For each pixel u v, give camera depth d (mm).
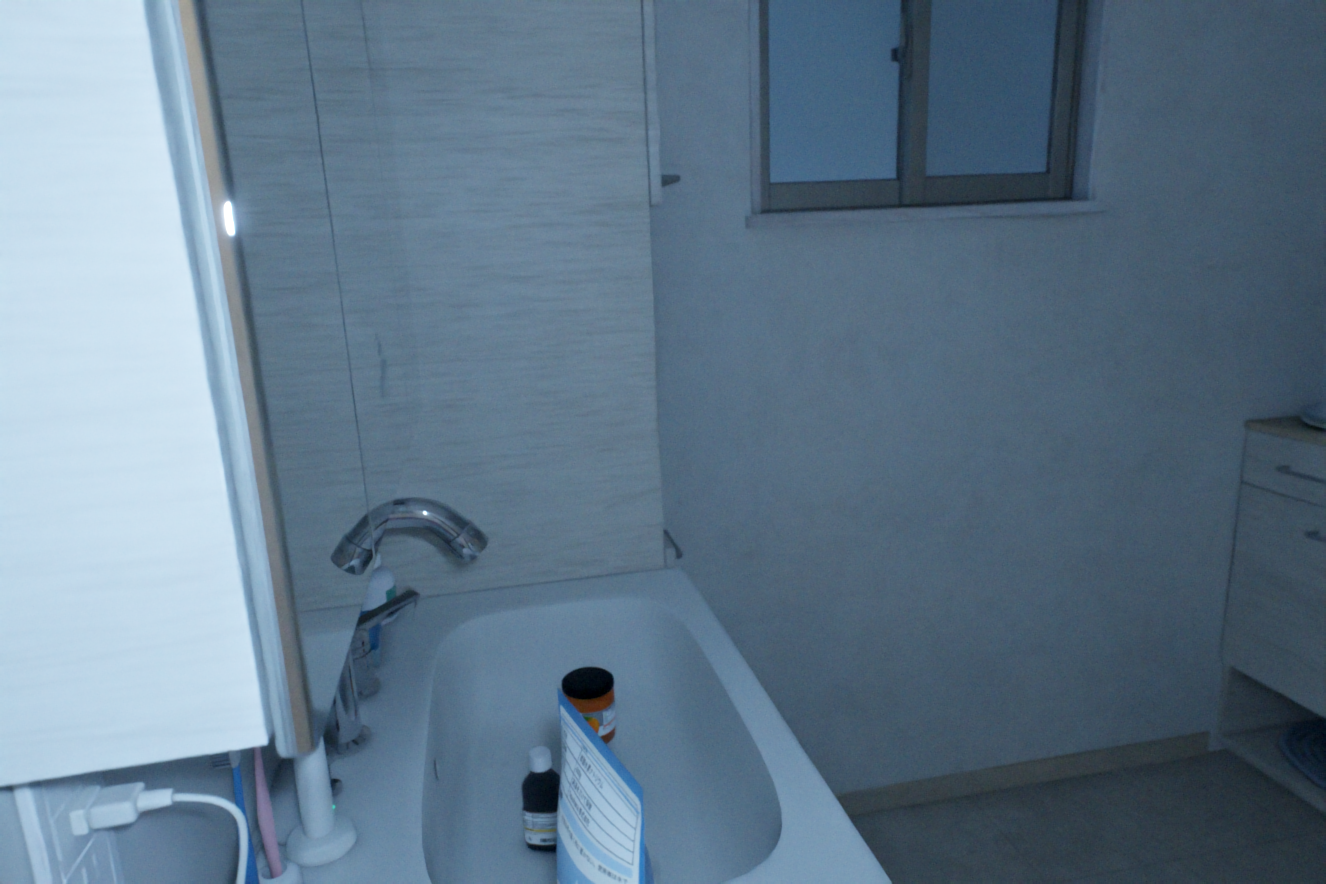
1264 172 1848
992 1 1710
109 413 345
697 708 1130
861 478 1814
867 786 1992
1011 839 1897
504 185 1207
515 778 1132
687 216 1617
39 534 350
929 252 1733
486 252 1222
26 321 332
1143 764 2137
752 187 1624
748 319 1686
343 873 737
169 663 371
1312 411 1909
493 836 1020
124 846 535
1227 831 1901
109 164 326
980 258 1758
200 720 380
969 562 1915
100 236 331
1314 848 1843
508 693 1250
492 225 1216
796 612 1853
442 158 1183
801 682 1894
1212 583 2066
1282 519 1916
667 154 1585
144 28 319
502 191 1208
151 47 322
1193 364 1919
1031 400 1856
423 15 1140
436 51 1152
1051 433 1884
